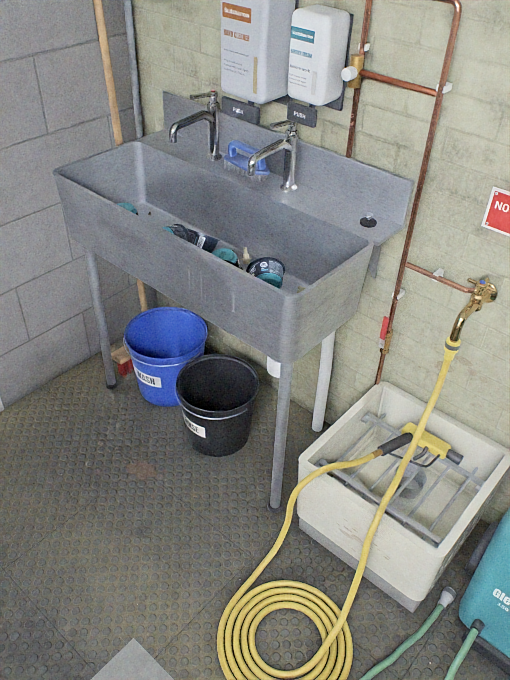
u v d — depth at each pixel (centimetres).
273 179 176.2
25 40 168.2
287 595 170.1
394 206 157.2
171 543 183.1
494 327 156.3
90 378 235.2
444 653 161.1
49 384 232.2
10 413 220.5
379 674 156.6
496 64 126.1
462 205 146.1
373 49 142.3
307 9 138.8
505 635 149.9
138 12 186.6
